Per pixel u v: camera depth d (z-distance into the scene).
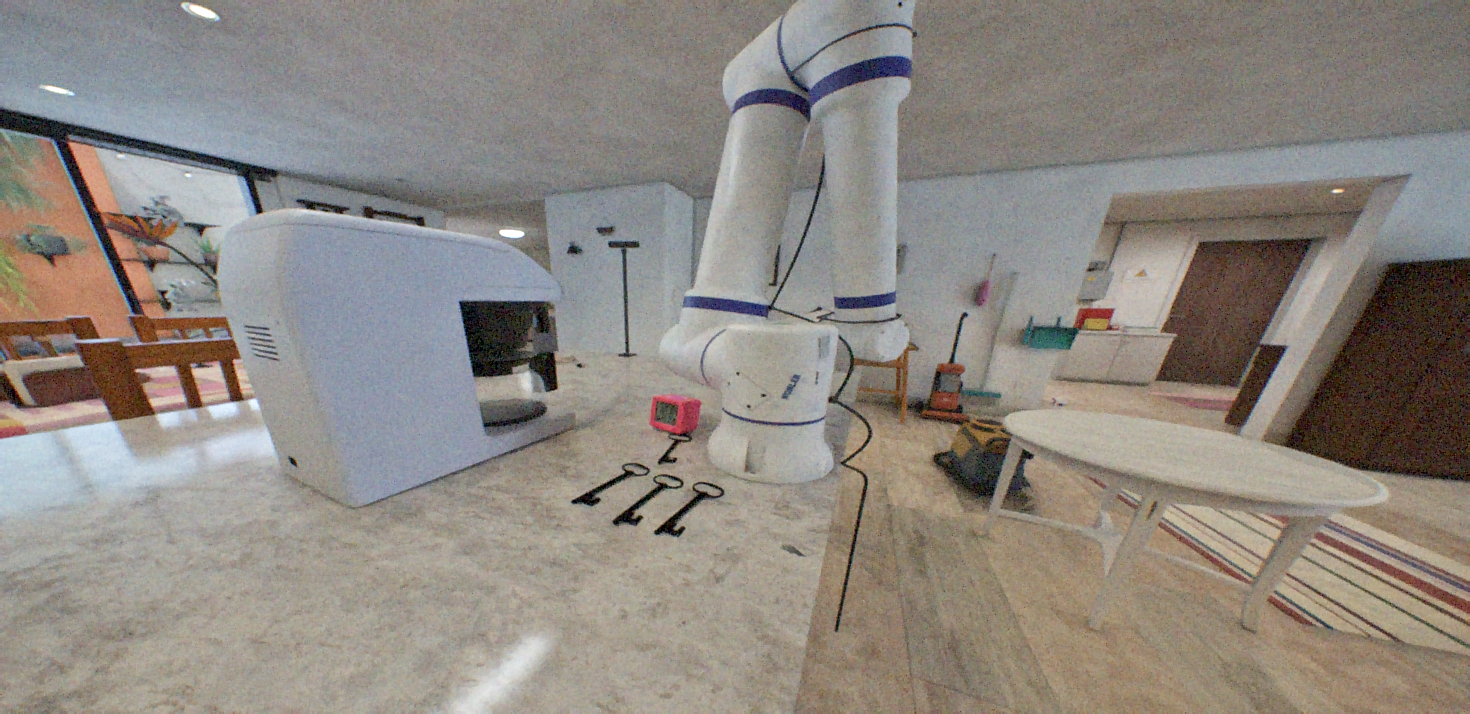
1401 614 1.148
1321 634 1.077
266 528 0.418
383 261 0.446
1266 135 2.066
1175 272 4.252
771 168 0.598
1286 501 0.821
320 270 0.400
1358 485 0.879
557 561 0.373
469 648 0.280
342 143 2.366
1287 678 0.949
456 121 2.043
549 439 0.691
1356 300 2.254
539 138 2.247
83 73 1.641
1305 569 1.339
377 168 2.828
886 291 0.622
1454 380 1.930
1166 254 4.237
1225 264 4.165
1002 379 3.038
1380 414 2.103
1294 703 0.889
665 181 3.029
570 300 3.704
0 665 0.262
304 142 2.359
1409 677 0.956
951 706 0.871
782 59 0.545
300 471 0.509
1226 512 1.702
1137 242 4.295
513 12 1.251
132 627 0.293
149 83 1.713
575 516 0.450
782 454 0.532
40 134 2.097
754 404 0.529
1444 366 1.929
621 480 0.540
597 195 3.272
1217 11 1.202
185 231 3.641
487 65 1.541
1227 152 2.274
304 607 0.314
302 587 0.335
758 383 0.517
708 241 0.652
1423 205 2.073
